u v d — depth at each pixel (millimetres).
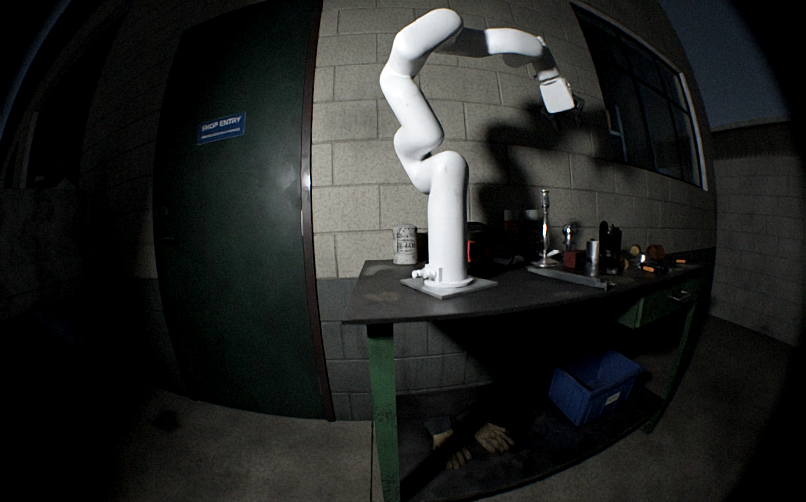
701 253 1279
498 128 1073
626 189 1147
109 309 1028
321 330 1119
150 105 928
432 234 589
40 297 334
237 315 1088
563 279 563
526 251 1015
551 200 1122
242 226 1050
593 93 1076
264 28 941
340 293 1107
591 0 990
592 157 1116
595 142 1105
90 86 980
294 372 1133
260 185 1037
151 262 1030
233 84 970
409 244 930
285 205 1054
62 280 522
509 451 704
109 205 964
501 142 1082
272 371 1126
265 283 1082
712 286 1347
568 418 787
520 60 537
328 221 1074
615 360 890
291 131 1021
